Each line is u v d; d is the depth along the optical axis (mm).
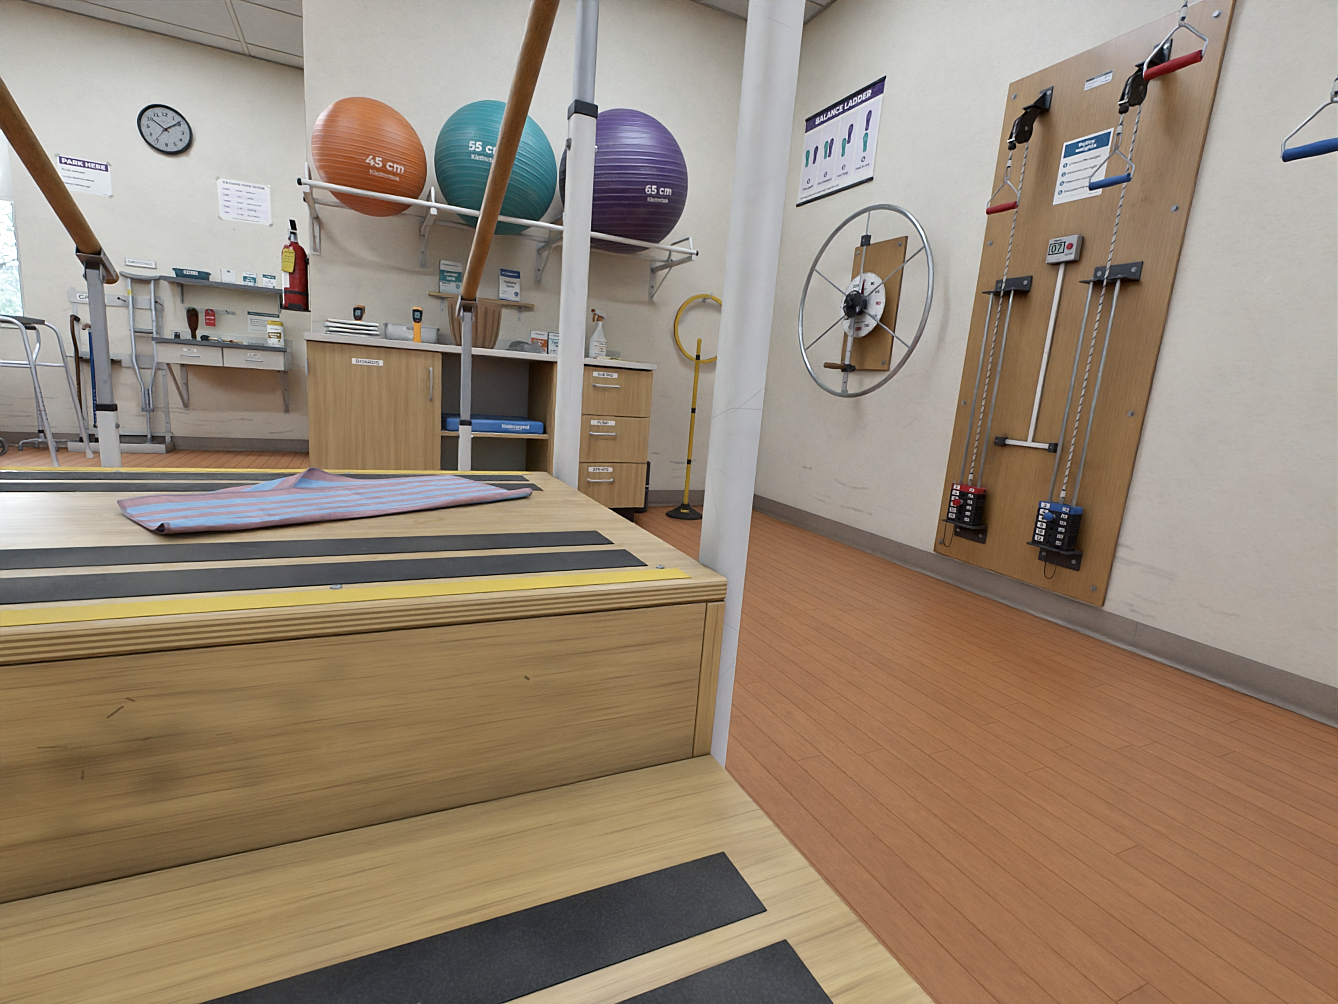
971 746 1428
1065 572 2280
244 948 320
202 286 4645
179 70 4352
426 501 679
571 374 906
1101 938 927
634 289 3647
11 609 339
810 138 3558
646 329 3727
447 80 3042
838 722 1489
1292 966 904
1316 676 1697
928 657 1914
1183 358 1962
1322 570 1684
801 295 3653
